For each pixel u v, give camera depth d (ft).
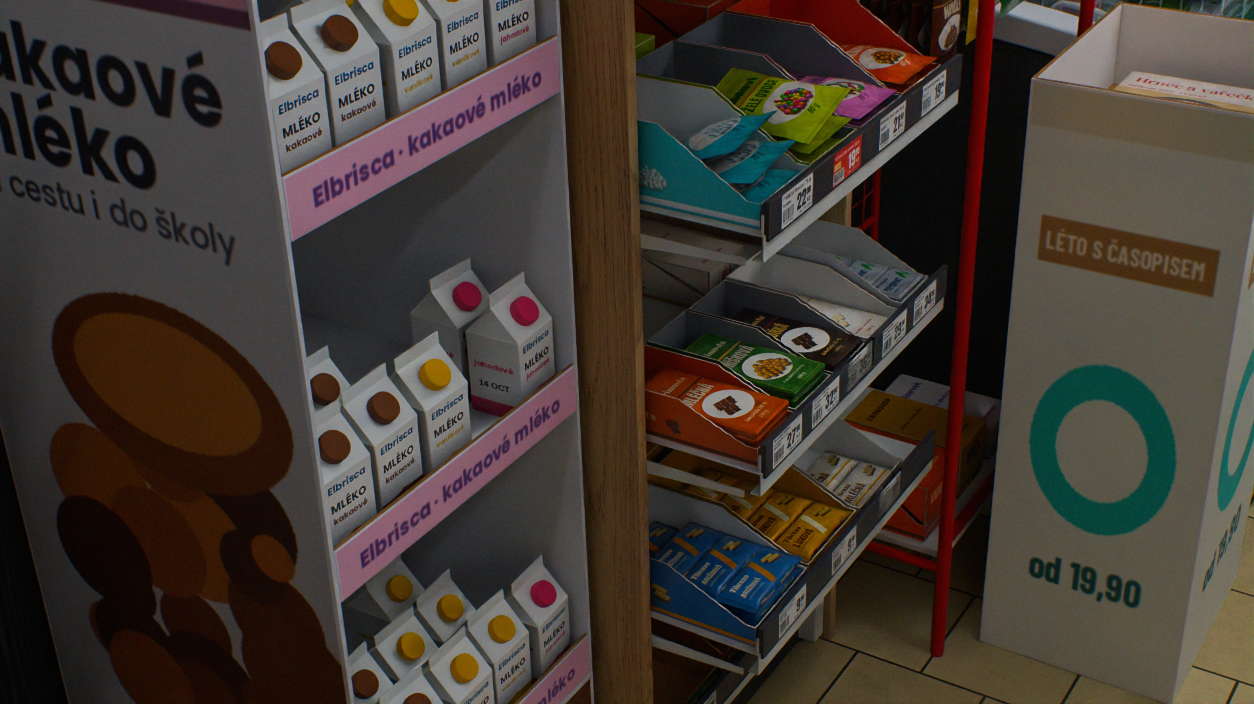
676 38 7.016
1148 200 7.078
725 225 5.736
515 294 5.997
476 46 5.299
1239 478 8.221
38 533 6.053
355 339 6.657
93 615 6.095
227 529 5.400
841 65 6.571
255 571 5.417
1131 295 7.308
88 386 5.475
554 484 6.494
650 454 7.330
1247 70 7.783
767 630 6.501
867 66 6.616
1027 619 8.368
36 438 5.783
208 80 4.532
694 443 6.262
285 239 4.646
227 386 5.073
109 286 5.176
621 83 5.612
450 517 6.915
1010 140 9.053
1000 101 8.987
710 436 6.205
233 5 4.357
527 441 6.002
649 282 7.300
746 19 6.711
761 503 7.237
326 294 6.731
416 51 5.026
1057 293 7.497
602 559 6.667
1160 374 7.396
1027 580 8.265
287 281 4.717
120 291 5.157
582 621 6.752
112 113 4.809
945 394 9.202
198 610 5.701
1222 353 7.196
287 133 4.628
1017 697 8.216
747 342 6.720
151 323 5.142
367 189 4.895
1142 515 7.755
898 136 6.429
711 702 7.468
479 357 6.016
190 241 4.869
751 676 7.843
